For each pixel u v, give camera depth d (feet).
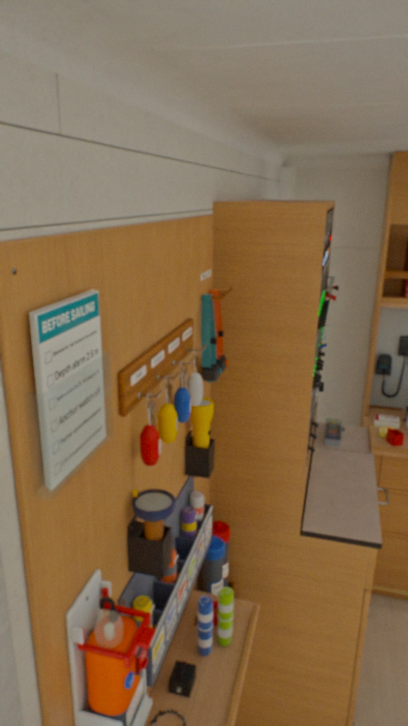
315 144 6.424
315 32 2.018
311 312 4.362
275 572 5.230
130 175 2.653
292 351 4.505
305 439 4.717
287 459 4.824
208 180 4.118
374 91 3.141
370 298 8.678
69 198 2.094
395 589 7.954
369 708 6.418
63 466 2.052
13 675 1.983
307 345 4.455
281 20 1.884
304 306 4.363
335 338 9.029
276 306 4.425
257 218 4.251
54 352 1.908
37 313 1.780
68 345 2.003
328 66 2.546
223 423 4.887
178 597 3.508
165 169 3.144
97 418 2.315
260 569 5.267
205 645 3.965
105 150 2.360
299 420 4.678
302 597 5.234
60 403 1.984
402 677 6.836
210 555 4.649
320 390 6.706
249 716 5.902
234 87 3.068
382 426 8.039
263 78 2.823
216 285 4.509
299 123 4.569
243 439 4.882
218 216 4.329
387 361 8.367
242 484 5.029
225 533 4.882
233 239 4.352
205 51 2.303
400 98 3.356
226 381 4.752
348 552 4.945
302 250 4.232
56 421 1.968
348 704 5.482
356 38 2.100
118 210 2.552
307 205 4.120
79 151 2.137
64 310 1.950
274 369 4.597
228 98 3.420
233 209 4.280
